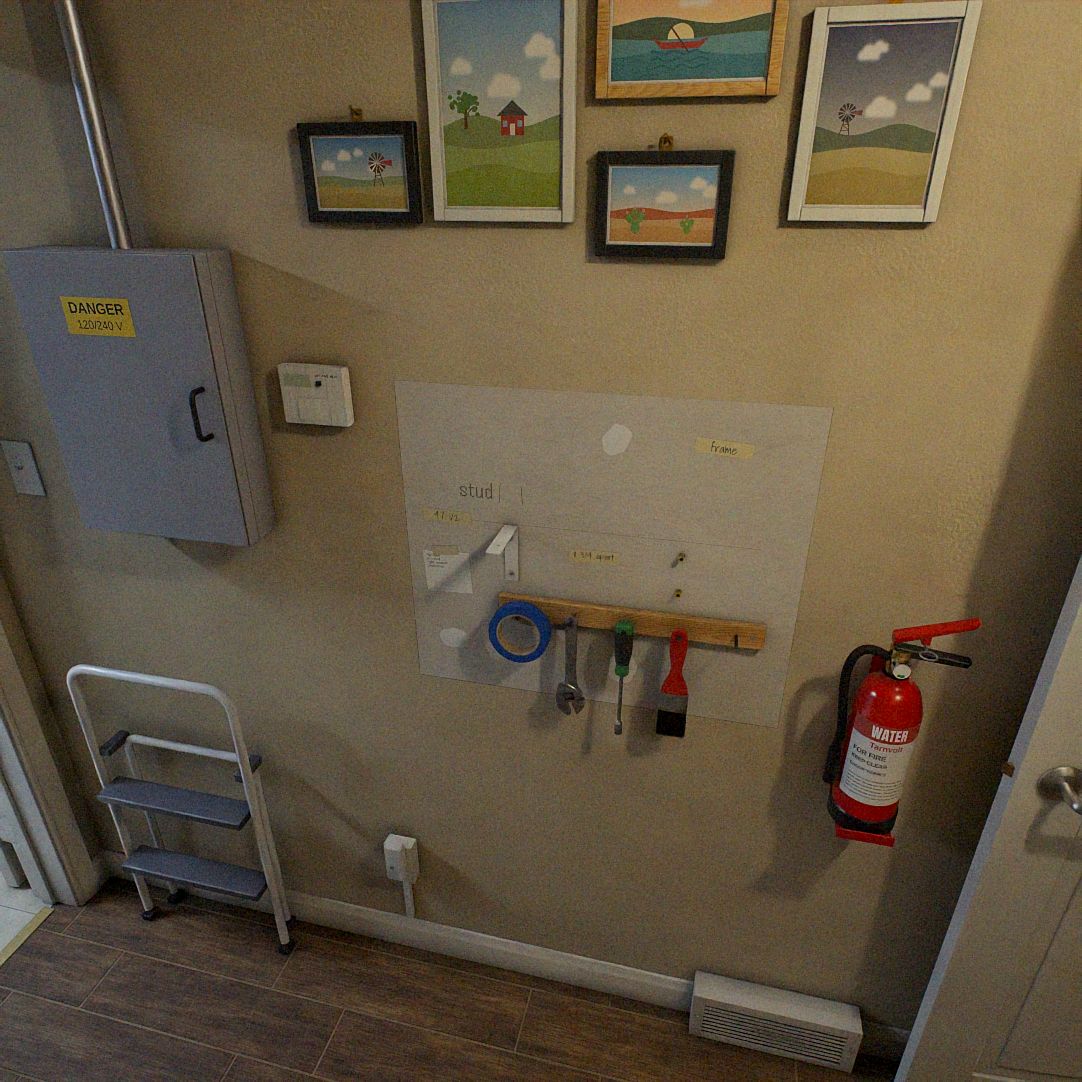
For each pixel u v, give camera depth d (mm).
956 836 1382
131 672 1598
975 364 1038
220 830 1913
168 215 1229
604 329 1139
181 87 1135
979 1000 1321
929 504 1135
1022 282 983
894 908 1491
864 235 1003
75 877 1982
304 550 1460
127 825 2002
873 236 1001
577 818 1593
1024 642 1192
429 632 1473
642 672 1393
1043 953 1259
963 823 1366
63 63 1162
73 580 1649
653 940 1701
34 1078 1633
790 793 1431
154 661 1699
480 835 1688
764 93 950
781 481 1175
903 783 1238
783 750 1392
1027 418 1052
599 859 1631
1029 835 1149
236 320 1264
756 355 1102
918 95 917
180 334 1209
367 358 1253
